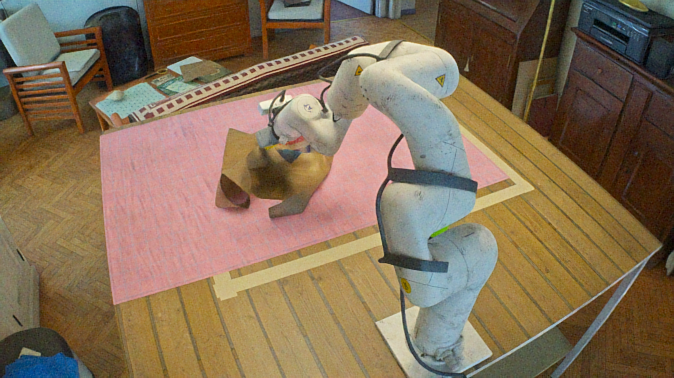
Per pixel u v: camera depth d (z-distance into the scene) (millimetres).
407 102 648
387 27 4526
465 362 854
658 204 1995
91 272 2072
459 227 715
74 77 2817
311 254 1088
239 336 910
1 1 2922
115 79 3537
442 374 779
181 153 1385
